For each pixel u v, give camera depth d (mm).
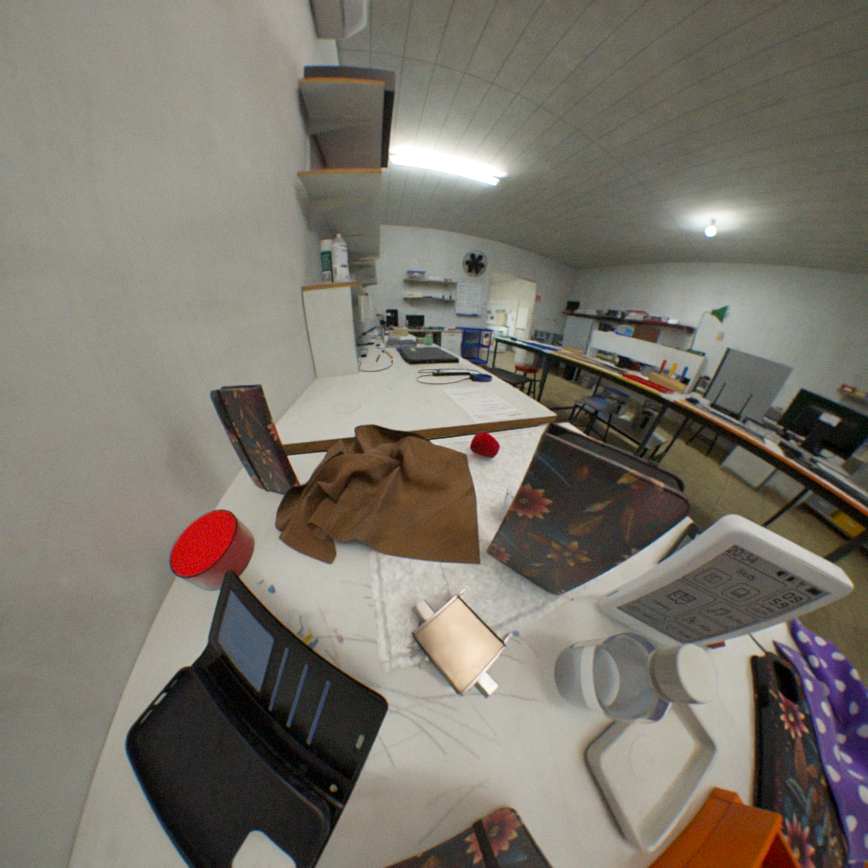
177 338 135
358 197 457
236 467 240
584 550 92
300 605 119
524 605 126
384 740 51
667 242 1314
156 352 111
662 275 1891
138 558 73
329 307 555
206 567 99
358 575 150
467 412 443
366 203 502
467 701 72
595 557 88
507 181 1304
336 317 579
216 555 110
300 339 524
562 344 2050
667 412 2368
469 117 623
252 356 294
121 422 79
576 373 3513
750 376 479
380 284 3073
